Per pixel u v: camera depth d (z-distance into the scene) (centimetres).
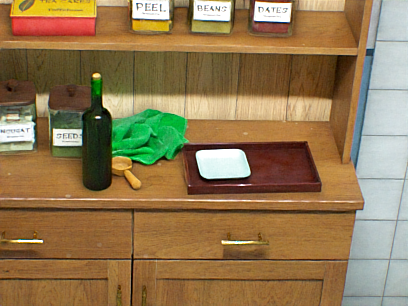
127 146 273.7
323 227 271.0
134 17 259.0
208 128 291.0
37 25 256.4
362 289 333.3
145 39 259.4
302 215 268.5
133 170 271.8
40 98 288.4
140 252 272.0
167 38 260.5
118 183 266.6
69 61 282.7
